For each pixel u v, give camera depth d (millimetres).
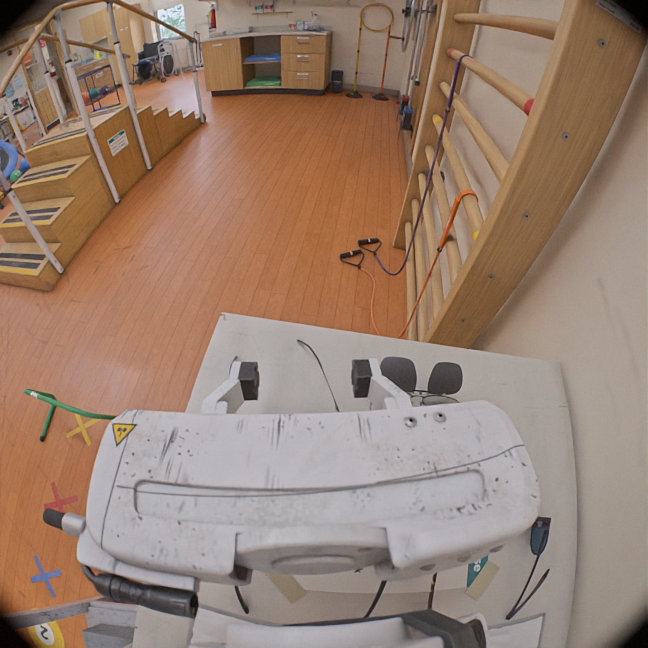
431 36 1341
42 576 600
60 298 1348
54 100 1417
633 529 169
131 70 4423
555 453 296
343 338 377
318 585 224
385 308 1386
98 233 1651
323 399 333
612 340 282
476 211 595
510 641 173
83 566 76
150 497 99
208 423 129
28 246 1387
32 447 897
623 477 213
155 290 1395
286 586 222
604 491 235
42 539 692
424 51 1577
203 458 115
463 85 896
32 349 1159
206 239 1603
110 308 1324
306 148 2261
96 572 682
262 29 2774
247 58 2837
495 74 440
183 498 101
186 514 96
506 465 109
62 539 719
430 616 68
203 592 210
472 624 81
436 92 907
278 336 374
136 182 1976
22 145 1308
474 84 784
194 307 1346
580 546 235
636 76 173
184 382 1144
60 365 1130
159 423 127
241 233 1634
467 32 679
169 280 1432
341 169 2072
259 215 1728
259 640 55
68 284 1405
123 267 1479
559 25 176
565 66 202
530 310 498
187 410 316
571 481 274
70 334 1227
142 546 80
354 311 1369
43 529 717
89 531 80
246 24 2719
